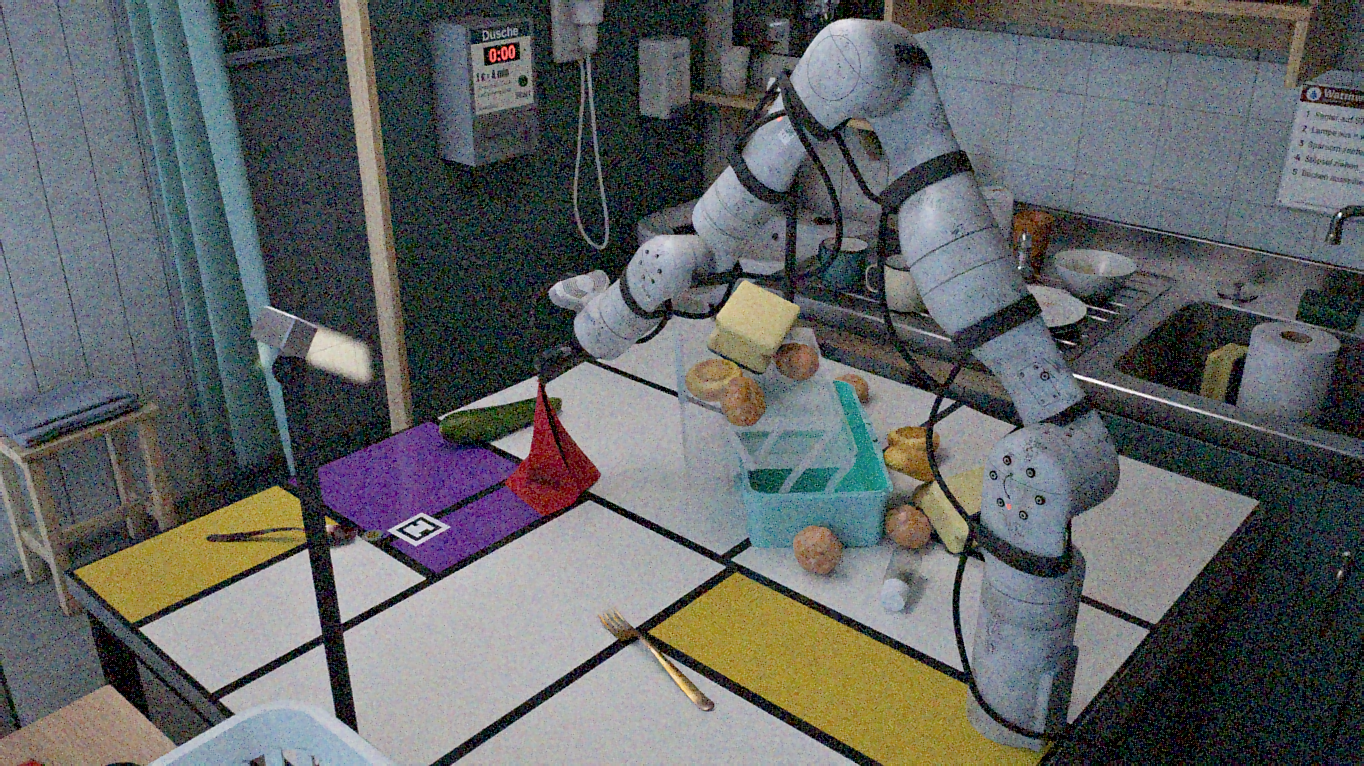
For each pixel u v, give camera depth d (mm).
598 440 1727
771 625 1323
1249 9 1797
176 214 2792
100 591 1384
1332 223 1821
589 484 1596
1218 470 1699
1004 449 1042
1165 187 2199
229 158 2615
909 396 1860
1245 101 2058
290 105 3095
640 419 1789
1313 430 1630
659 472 1640
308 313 3319
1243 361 1993
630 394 1869
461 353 2488
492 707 1200
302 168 3175
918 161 1110
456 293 2431
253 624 1326
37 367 2793
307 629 1318
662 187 2839
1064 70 2252
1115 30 2153
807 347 1541
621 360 1989
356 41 2101
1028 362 1072
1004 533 1066
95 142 2750
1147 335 1951
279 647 1289
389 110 2179
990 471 1059
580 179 2616
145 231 2902
